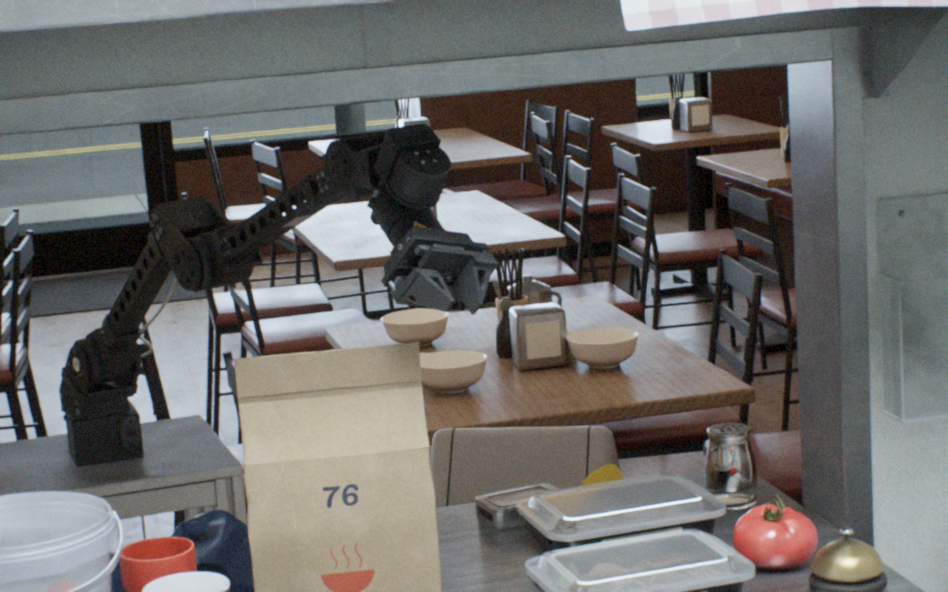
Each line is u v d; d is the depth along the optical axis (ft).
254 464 6.951
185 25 6.928
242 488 9.259
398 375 7.105
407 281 6.838
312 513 6.970
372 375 7.093
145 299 8.893
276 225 7.755
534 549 7.972
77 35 6.844
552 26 7.253
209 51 6.965
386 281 6.903
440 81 7.174
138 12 5.916
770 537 7.456
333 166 7.252
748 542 7.492
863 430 7.852
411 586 7.063
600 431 12.425
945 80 7.677
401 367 7.101
